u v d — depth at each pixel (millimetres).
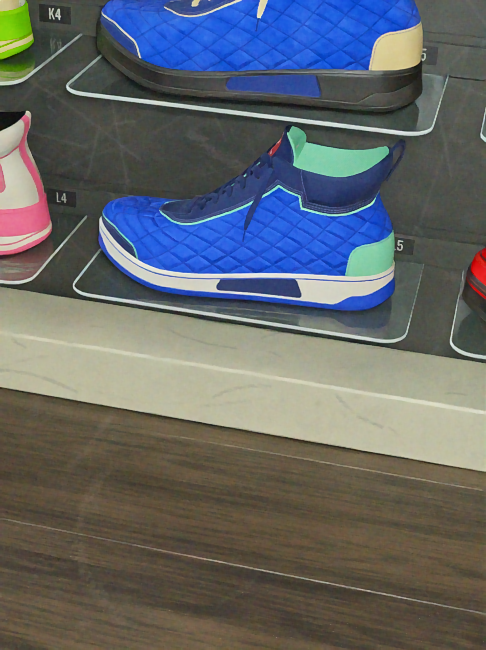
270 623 1022
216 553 1099
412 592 1064
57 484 1179
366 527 1141
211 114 1216
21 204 1182
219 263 1123
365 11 985
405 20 993
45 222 1213
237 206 1107
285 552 1104
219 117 1215
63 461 1213
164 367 1259
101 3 1183
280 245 1108
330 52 1003
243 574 1075
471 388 1228
